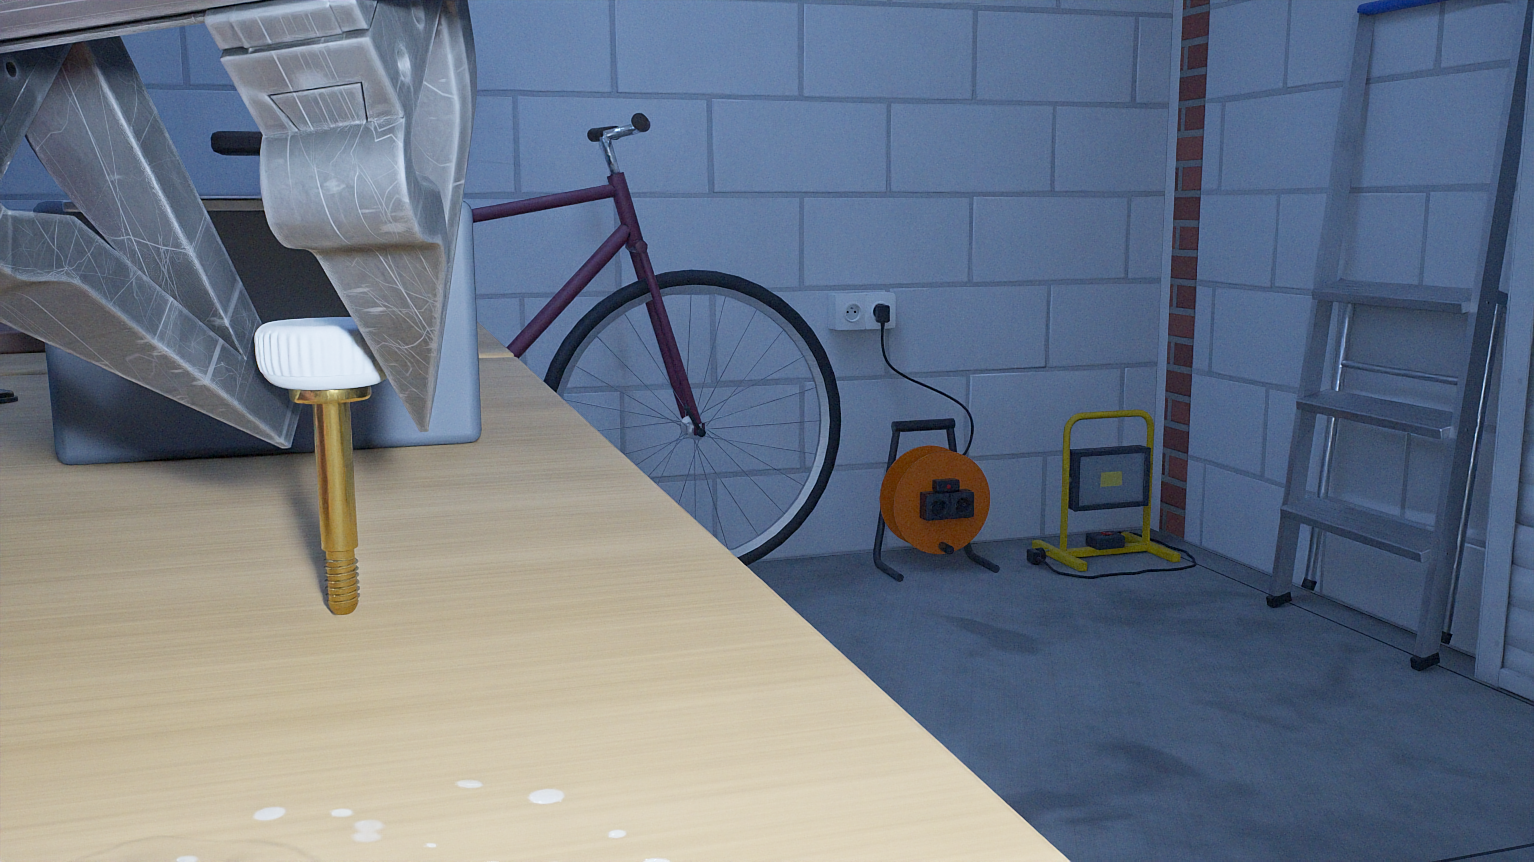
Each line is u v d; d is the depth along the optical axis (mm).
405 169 170
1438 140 2597
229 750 180
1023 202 3362
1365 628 2762
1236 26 3165
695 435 2774
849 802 163
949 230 3316
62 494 343
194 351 217
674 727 187
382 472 369
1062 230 3406
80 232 195
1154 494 3603
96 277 197
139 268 223
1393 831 1869
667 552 281
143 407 381
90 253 196
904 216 3275
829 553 3363
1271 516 3140
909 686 2444
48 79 194
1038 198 3372
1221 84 3231
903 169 3253
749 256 3176
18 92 187
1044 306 3426
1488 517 2421
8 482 358
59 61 197
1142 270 3494
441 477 361
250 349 233
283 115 170
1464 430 2443
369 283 196
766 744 180
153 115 217
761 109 3126
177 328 214
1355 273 2832
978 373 3404
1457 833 1862
